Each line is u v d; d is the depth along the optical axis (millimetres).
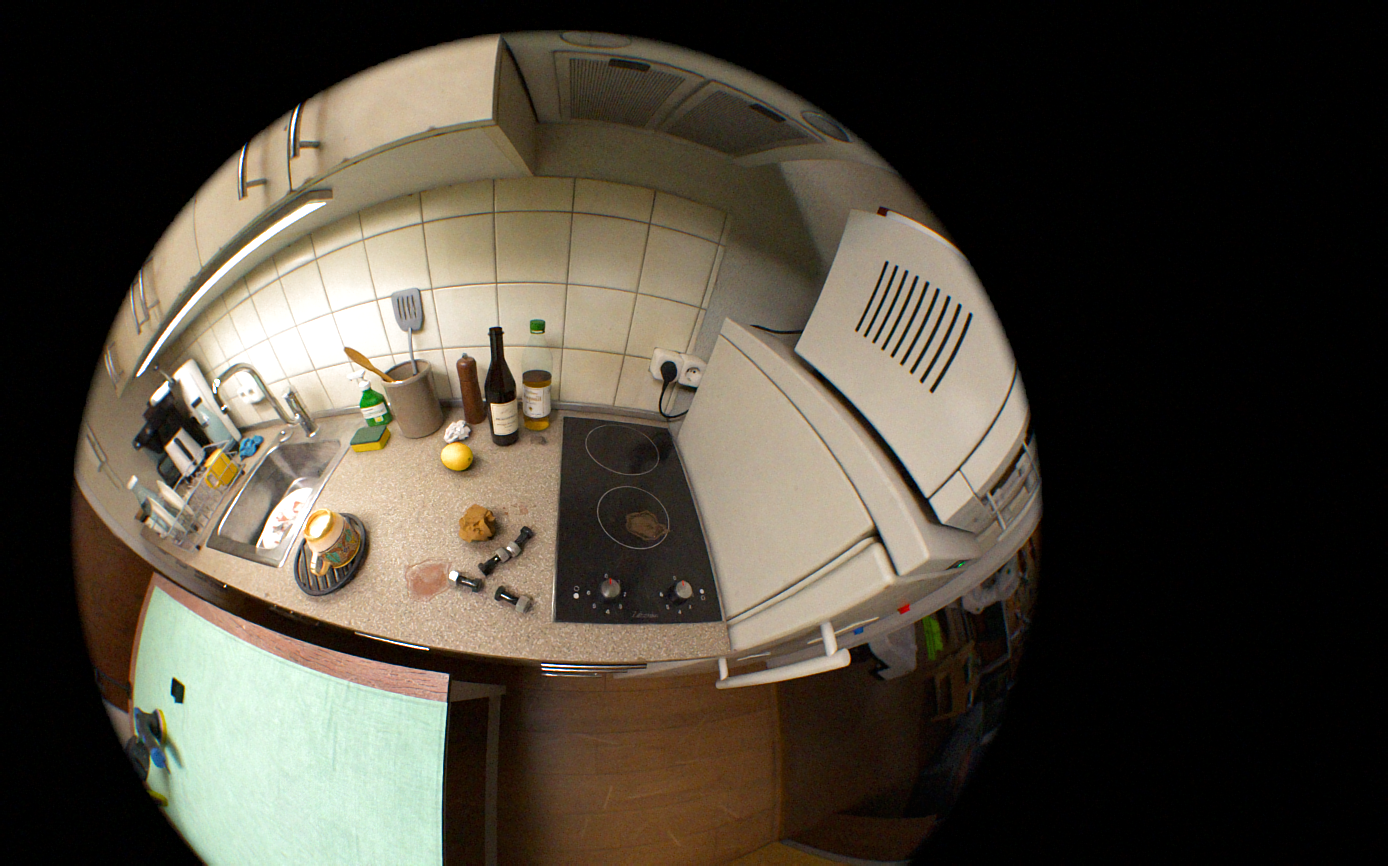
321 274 339
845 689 972
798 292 342
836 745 785
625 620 391
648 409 683
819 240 221
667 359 521
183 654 245
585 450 598
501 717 1006
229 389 509
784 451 293
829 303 182
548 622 391
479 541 461
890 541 137
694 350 532
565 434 627
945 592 282
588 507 508
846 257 121
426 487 524
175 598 310
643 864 605
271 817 145
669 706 1045
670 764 889
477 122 73
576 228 338
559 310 485
